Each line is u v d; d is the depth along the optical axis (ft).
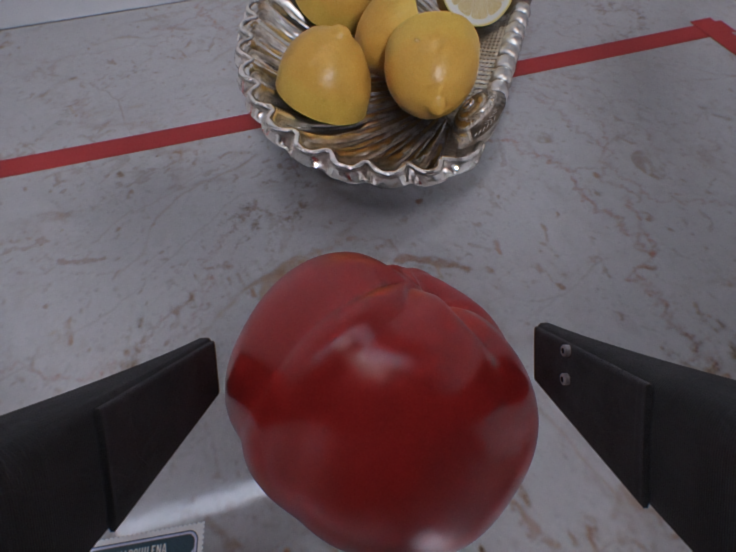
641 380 0.230
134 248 0.879
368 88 0.916
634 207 0.886
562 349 0.313
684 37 1.217
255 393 0.335
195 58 1.260
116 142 1.064
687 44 1.199
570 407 0.314
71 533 0.204
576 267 0.812
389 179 0.814
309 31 0.854
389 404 0.291
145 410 0.264
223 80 1.194
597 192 0.913
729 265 0.801
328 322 0.319
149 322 0.783
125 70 1.239
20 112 1.147
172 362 0.311
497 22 1.163
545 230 0.863
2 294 0.829
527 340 0.734
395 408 0.291
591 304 0.768
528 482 0.615
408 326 0.323
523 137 1.017
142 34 1.346
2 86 1.216
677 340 0.724
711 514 0.187
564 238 0.850
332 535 0.312
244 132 1.068
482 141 0.891
